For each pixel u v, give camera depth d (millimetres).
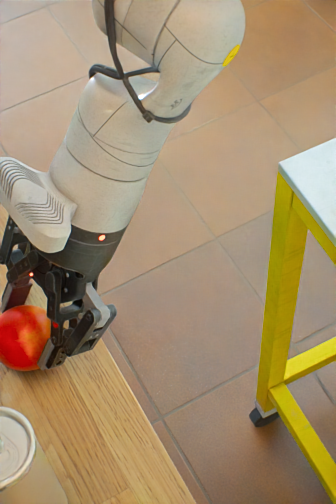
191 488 1595
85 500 682
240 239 1926
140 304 1837
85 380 744
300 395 1695
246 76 2232
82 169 588
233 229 1945
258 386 1539
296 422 1446
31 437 551
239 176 2034
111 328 1806
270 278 1207
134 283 1870
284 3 2395
